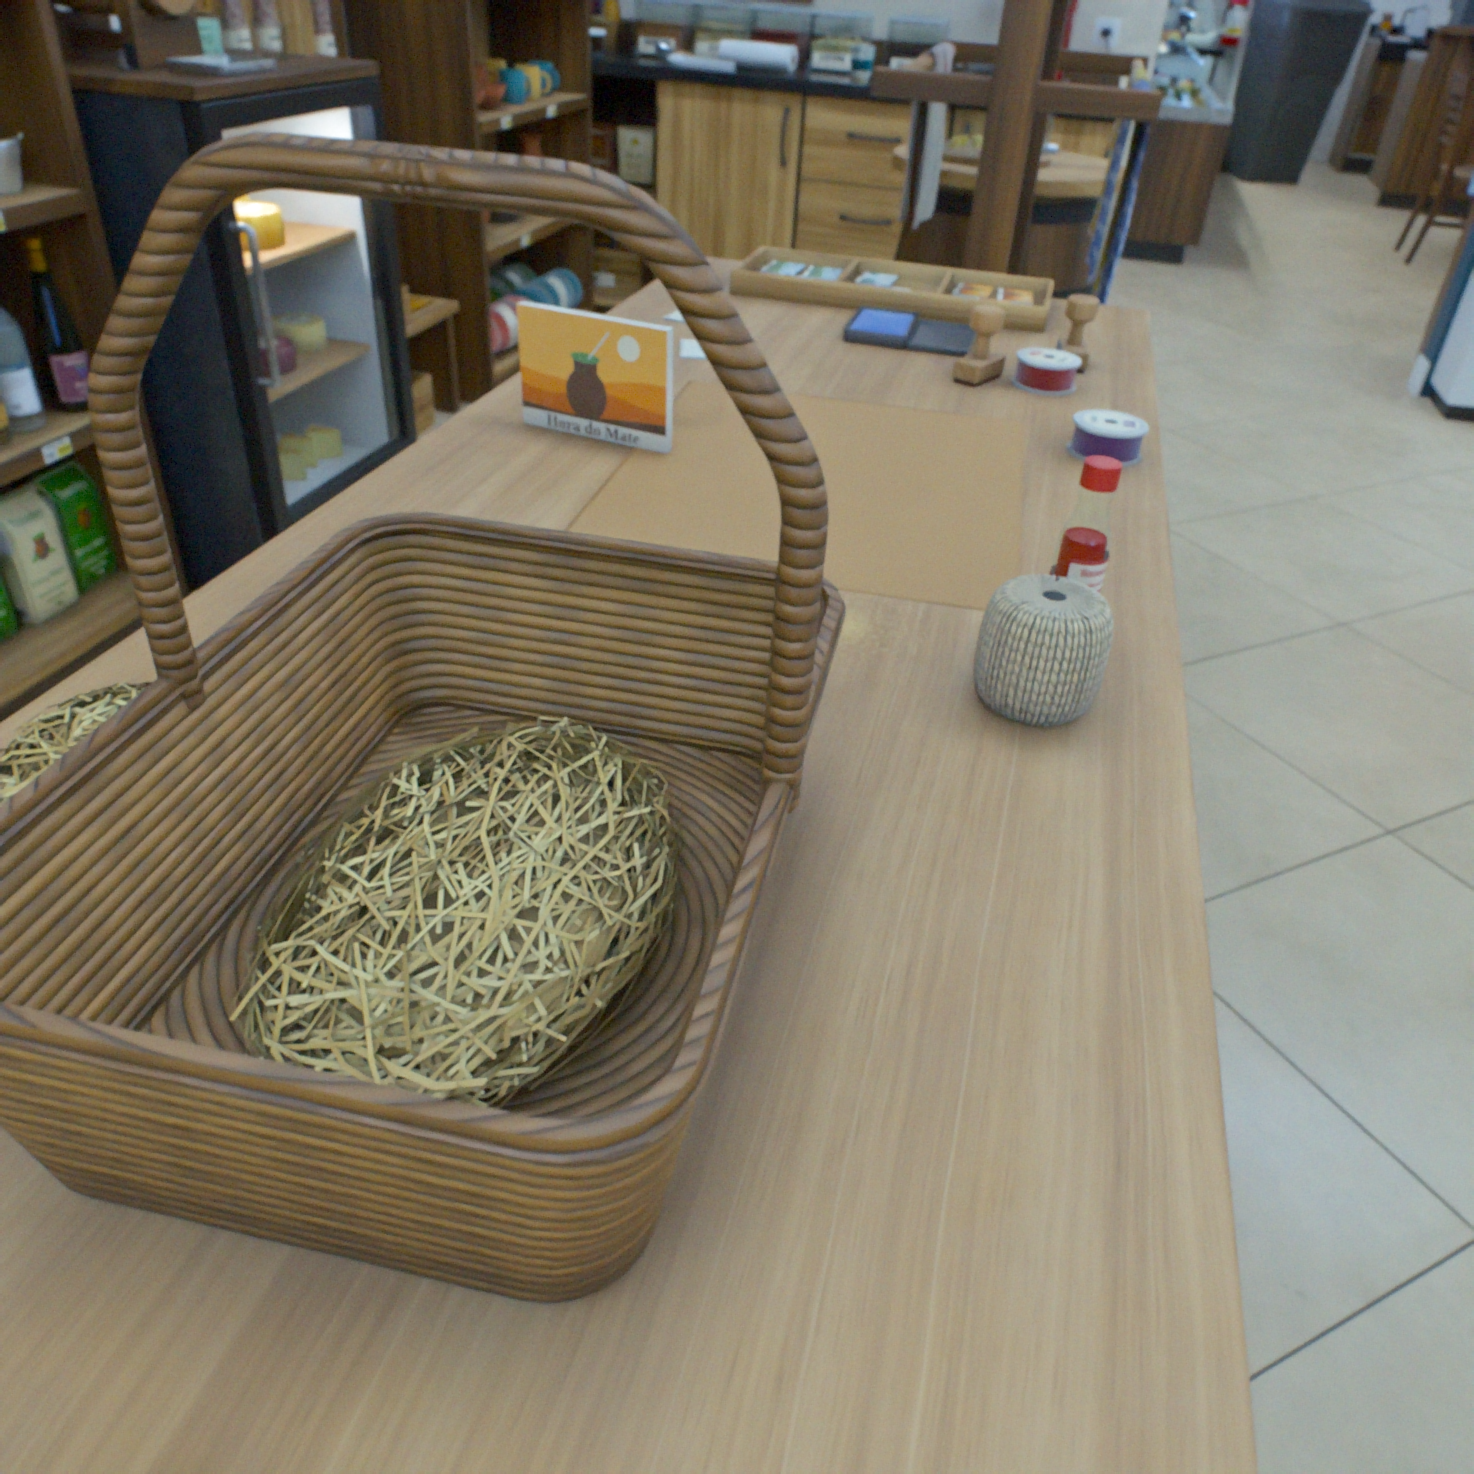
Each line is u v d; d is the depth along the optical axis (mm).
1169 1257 412
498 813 525
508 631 633
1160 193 5911
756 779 619
